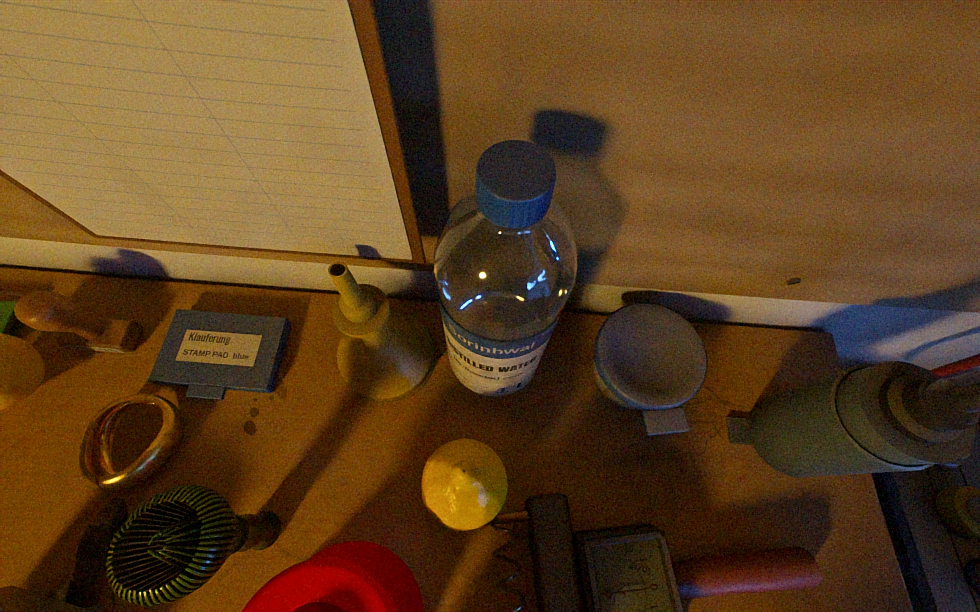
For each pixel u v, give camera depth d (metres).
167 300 0.417
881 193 0.238
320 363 0.396
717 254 0.301
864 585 0.338
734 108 0.195
